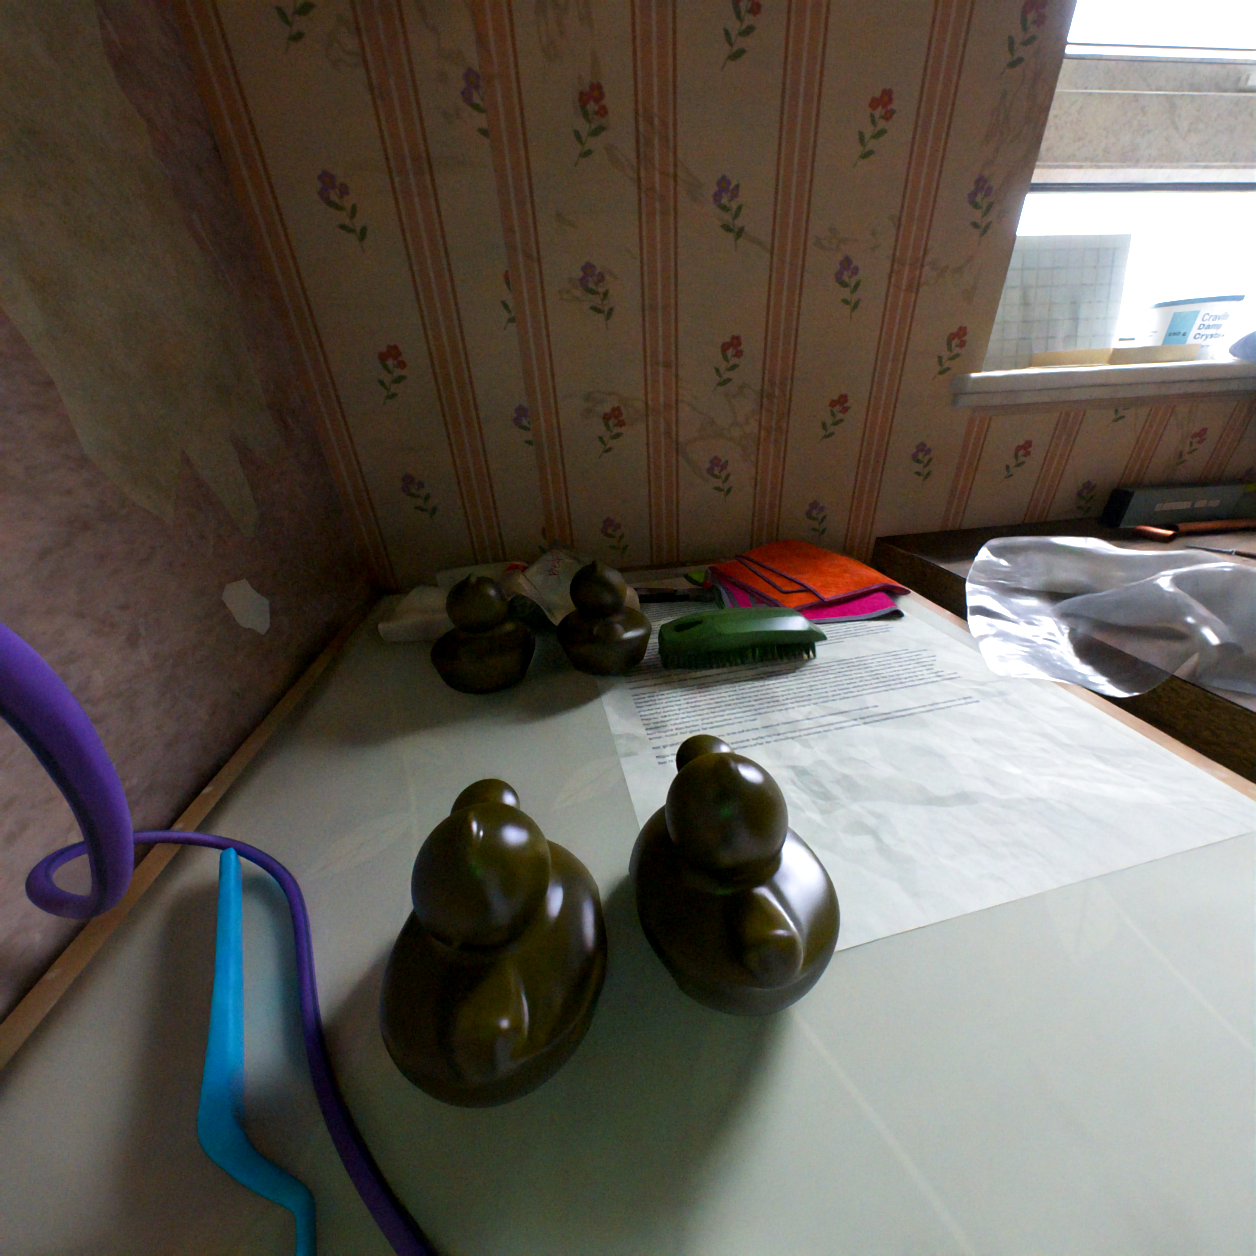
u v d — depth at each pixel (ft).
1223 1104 0.469
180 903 0.707
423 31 1.244
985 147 1.538
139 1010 0.584
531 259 1.498
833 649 1.270
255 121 1.274
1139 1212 0.412
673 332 1.650
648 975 0.593
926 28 1.385
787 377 1.774
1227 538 1.900
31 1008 0.592
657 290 1.586
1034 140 1.548
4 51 0.774
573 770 0.915
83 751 0.204
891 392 1.856
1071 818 0.768
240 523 1.199
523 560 1.951
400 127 1.320
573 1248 0.408
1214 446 2.187
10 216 0.753
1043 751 0.903
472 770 0.927
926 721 0.995
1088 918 0.630
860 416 1.882
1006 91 1.479
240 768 0.963
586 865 0.733
